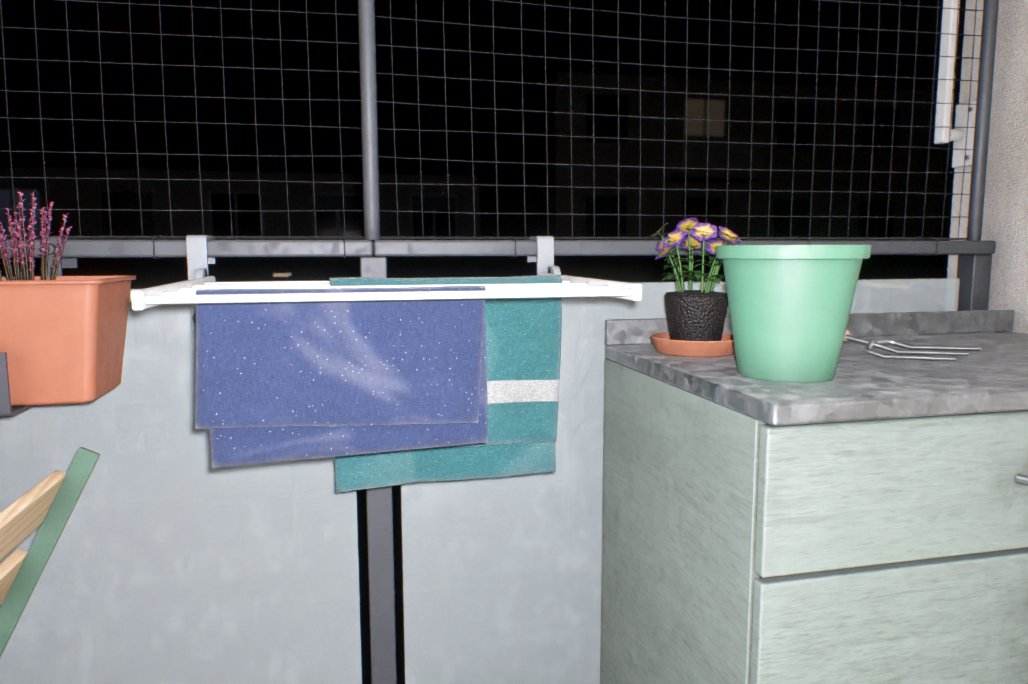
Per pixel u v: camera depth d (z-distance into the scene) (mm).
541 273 1116
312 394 768
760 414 722
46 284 828
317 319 760
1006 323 1310
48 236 913
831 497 739
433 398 799
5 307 830
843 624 761
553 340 967
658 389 957
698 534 859
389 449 805
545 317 960
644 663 1031
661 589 966
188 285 845
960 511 778
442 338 793
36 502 759
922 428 755
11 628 836
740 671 774
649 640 1011
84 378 867
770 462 718
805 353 801
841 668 767
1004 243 1332
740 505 764
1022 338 1217
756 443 733
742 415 755
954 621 794
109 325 910
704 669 854
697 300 1012
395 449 807
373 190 1094
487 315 943
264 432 772
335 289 764
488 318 944
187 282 843
